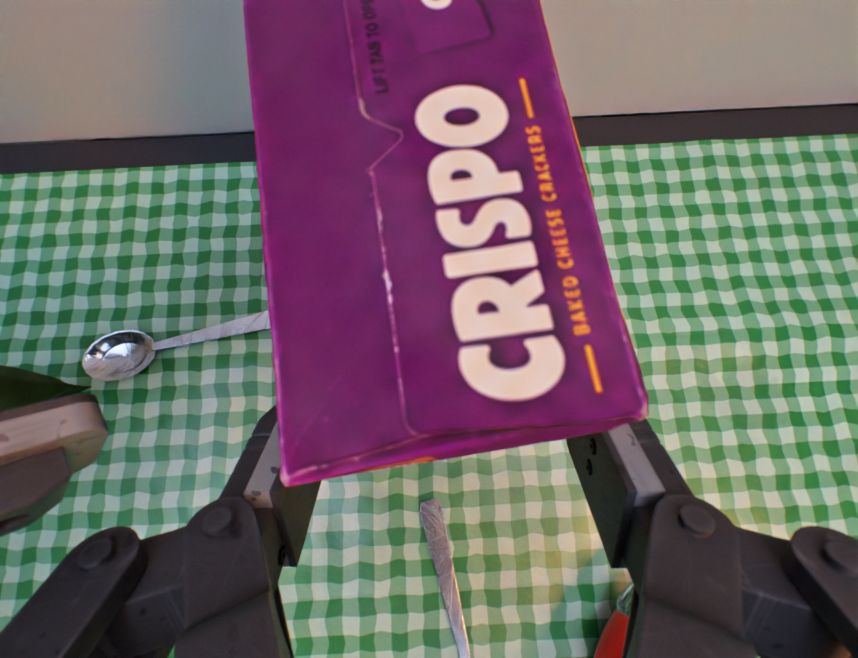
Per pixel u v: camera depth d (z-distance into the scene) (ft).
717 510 0.249
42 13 0.739
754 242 1.001
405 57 0.285
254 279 0.984
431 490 0.886
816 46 0.899
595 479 0.326
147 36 0.793
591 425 0.242
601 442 0.311
